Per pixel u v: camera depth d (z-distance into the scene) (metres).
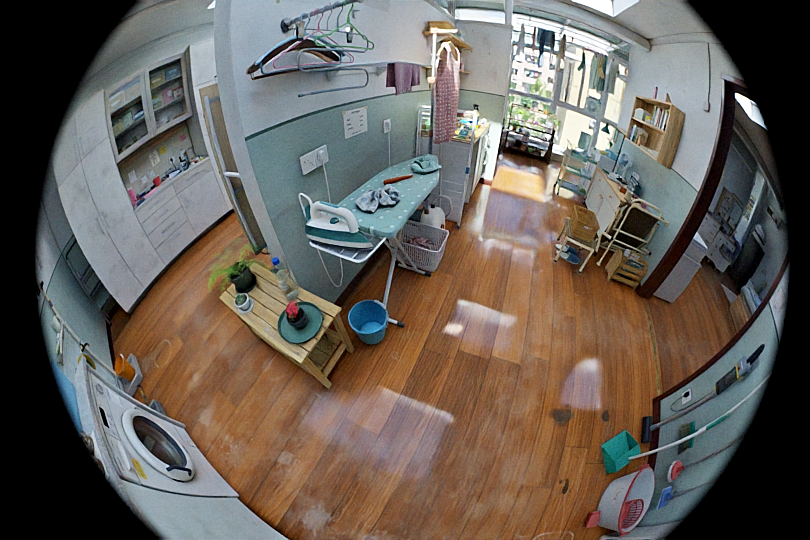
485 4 2.140
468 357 1.301
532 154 4.219
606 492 0.493
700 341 1.013
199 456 0.589
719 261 1.587
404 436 0.969
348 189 1.269
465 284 1.712
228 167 0.870
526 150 3.958
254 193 0.754
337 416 1.026
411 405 1.095
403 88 0.880
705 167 0.640
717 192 1.399
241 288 1.021
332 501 0.668
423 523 0.607
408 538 0.536
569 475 0.688
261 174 0.716
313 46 0.576
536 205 2.615
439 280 1.739
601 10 0.850
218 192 2.131
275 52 0.468
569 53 2.637
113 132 0.583
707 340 0.976
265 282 1.104
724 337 0.860
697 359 0.896
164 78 0.969
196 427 0.761
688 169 0.879
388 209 0.954
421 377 1.214
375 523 0.598
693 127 0.673
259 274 1.142
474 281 1.734
